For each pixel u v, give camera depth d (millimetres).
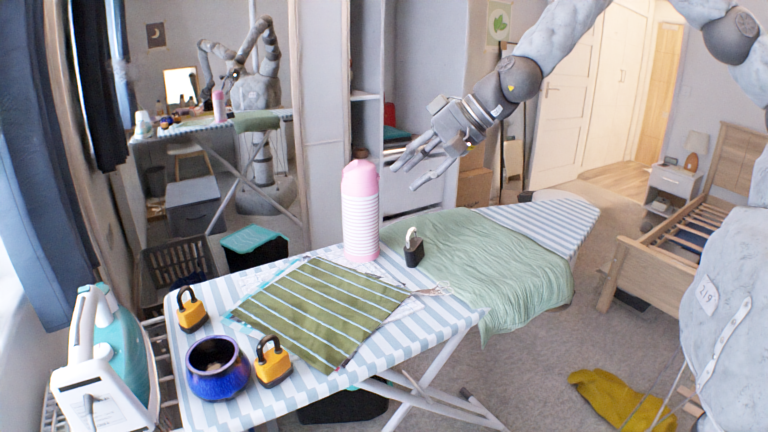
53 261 554
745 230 434
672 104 2848
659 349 1618
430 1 1860
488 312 606
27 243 481
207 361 452
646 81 4411
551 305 696
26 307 575
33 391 495
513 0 2632
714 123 2574
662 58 4131
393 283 655
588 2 476
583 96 3497
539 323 1845
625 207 3295
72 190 669
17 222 461
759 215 432
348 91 1579
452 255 752
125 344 420
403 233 830
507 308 617
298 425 1291
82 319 350
